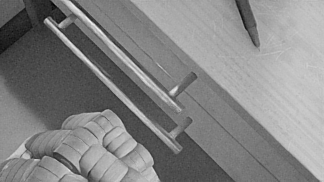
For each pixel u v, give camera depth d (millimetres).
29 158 535
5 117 1477
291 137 698
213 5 741
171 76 904
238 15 737
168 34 731
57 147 493
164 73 918
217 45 727
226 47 727
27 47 1523
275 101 709
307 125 702
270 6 740
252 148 857
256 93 712
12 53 1519
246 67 720
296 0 742
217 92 734
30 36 1531
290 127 701
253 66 720
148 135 1464
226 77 717
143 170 506
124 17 883
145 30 855
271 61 722
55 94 1491
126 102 976
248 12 726
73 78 1502
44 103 1486
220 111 852
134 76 1043
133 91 1493
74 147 481
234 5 741
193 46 727
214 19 736
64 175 467
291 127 701
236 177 1002
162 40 752
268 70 719
